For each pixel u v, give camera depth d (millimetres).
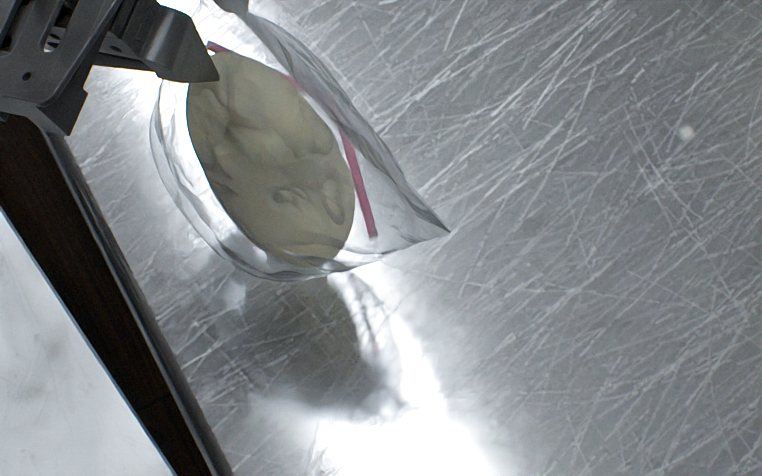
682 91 913
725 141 906
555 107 911
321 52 918
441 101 912
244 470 865
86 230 1858
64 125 604
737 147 905
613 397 873
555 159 904
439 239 893
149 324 884
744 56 918
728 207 897
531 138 907
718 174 902
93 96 913
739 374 876
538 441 868
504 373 876
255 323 883
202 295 886
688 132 907
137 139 907
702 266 890
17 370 901
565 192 900
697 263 890
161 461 889
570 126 908
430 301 885
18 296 911
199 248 892
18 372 901
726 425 870
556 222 896
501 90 913
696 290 887
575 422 870
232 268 890
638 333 881
